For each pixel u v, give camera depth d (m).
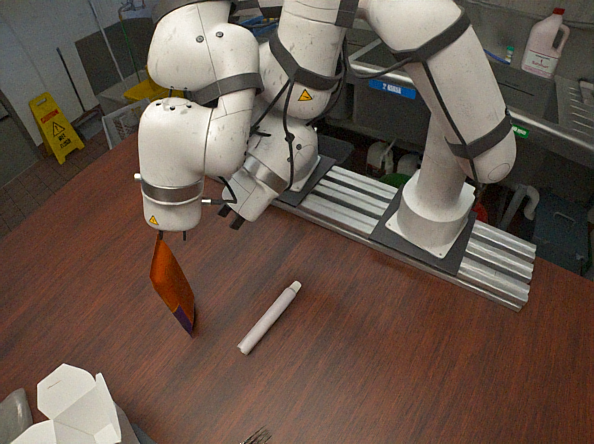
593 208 1.554
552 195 1.524
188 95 1.966
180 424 0.451
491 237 0.617
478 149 0.334
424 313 0.565
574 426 0.397
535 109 1.324
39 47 2.205
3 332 0.548
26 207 2.193
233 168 0.359
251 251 0.678
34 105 2.224
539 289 0.571
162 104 0.319
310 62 0.355
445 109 0.297
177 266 0.490
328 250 0.670
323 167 0.771
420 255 0.593
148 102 2.291
